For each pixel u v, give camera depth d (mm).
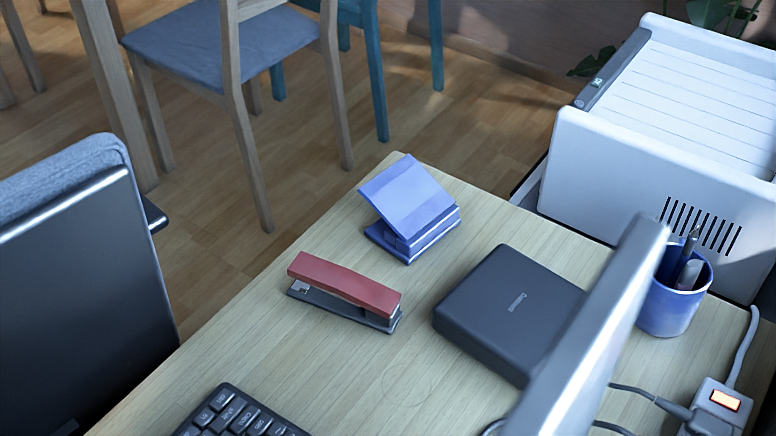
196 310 1812
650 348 879
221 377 848
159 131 2060
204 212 2055
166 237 1987
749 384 844
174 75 1839
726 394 789
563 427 353
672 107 1118
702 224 1017
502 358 817
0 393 799
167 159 2135
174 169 2177
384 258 979
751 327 885
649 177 1023
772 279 1112
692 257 877
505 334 834
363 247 993
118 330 893
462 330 844
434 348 878
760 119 1098
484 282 888
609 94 1141
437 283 949
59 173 727
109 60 1790
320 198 2097
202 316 1799
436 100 2431
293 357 868
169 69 1789
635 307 415
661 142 1006
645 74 1178
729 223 991
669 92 1146
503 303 866
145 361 975
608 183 1073
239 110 1730
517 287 883
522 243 999
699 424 744
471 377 849
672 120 1095
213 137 2290
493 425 799
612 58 1181
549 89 2477
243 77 1752
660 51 1226
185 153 2235
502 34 2494
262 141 2277
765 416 1303
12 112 2377
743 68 1190
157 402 825
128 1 2886
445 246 995
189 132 2307
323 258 979
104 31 1742
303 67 2565
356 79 2515
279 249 1957
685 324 874
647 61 1205
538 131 2317
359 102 2422
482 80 2513
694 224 1025
